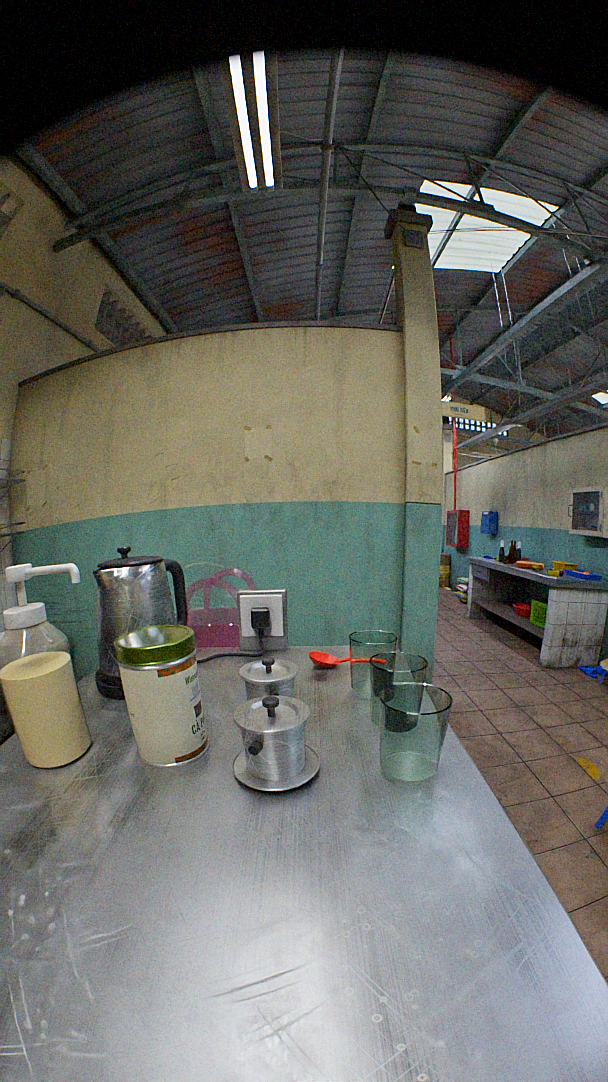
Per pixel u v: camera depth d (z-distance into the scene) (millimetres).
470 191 1489
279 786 337
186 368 1581
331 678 621
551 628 2864
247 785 336
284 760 342
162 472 1748
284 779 349
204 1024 116
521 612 3748
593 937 698
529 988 133
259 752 326
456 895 219
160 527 1835
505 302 4102
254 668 478
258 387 1660
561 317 4123
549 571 2867
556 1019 104
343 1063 100
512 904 203
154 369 1557
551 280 3141
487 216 1208
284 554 1936
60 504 1722
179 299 2899
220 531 1873
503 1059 87
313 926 199
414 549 1928
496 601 4574
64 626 1935
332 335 1593
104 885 203
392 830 292
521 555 4430
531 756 1745
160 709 347
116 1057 73
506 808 1389
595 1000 106
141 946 161
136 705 344
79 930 156
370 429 1774
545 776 1568
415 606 2018
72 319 1666
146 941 166
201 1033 109
